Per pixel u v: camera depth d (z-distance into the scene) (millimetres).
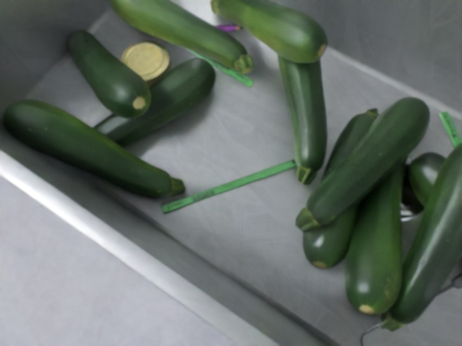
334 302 439
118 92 422
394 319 398
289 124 511
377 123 435
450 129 444
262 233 466
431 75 488
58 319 1093
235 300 287
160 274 234
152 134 513
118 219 312
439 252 379
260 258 457
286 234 465
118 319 1087
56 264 1142
